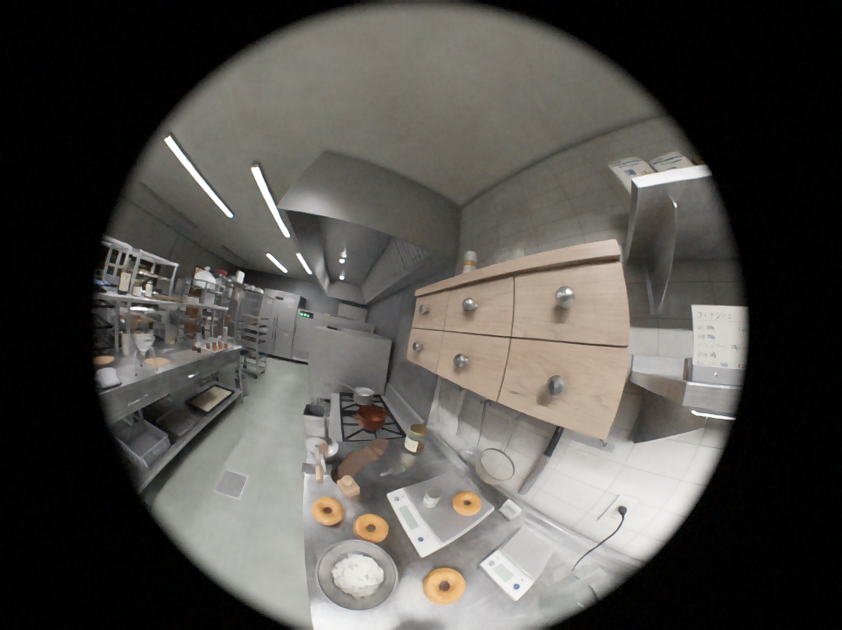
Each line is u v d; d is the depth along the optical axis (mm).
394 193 662
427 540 122
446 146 414
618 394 65
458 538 130
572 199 239
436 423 753
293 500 329
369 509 221
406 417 979
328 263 2050
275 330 2809
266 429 841
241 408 827
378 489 320
